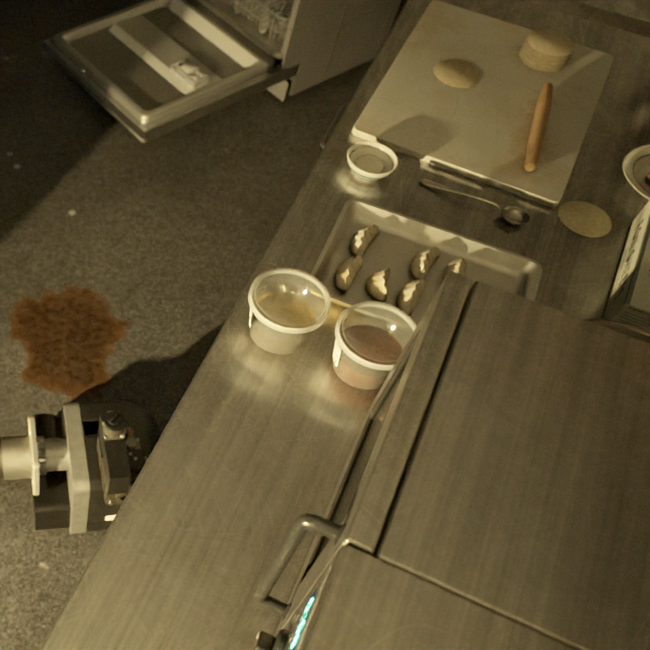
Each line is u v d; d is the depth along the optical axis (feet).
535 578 2.395
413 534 2.461
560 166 4.865
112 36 9.692
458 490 2.545
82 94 9.942
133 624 3.352
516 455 2.619
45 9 10.877
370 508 2.504
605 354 2.848
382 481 2.555
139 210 8.901
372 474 2.570
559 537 2.468
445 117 5.082
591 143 5.053
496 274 4.440
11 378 7.666
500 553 2.435
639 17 6.042
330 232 4.583
